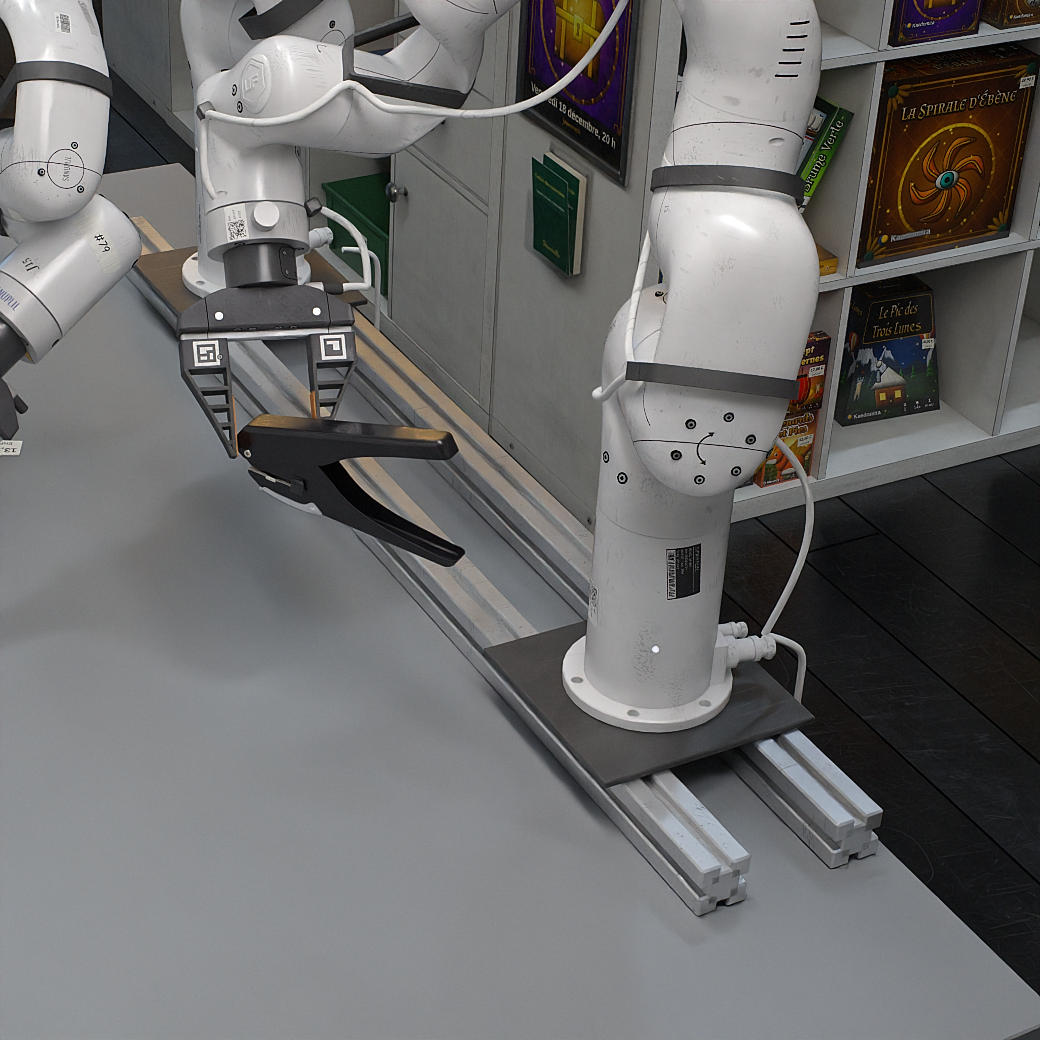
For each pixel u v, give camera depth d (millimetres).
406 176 3670
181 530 1859
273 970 1416
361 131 1577
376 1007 1392
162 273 2174
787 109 1361
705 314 1344
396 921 1461
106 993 1390
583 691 1598
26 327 1702
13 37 1659
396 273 3790
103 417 2016
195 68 2035
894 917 1492
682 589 1532
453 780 1592
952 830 2799
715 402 1373
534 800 1578
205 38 2010
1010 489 3545
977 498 3514
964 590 3280
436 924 1461
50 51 1654
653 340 1431
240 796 1563
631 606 1543
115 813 1540
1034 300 3980
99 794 1557
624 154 3011
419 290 3721
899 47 3109
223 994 1395
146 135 4609
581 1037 1380
